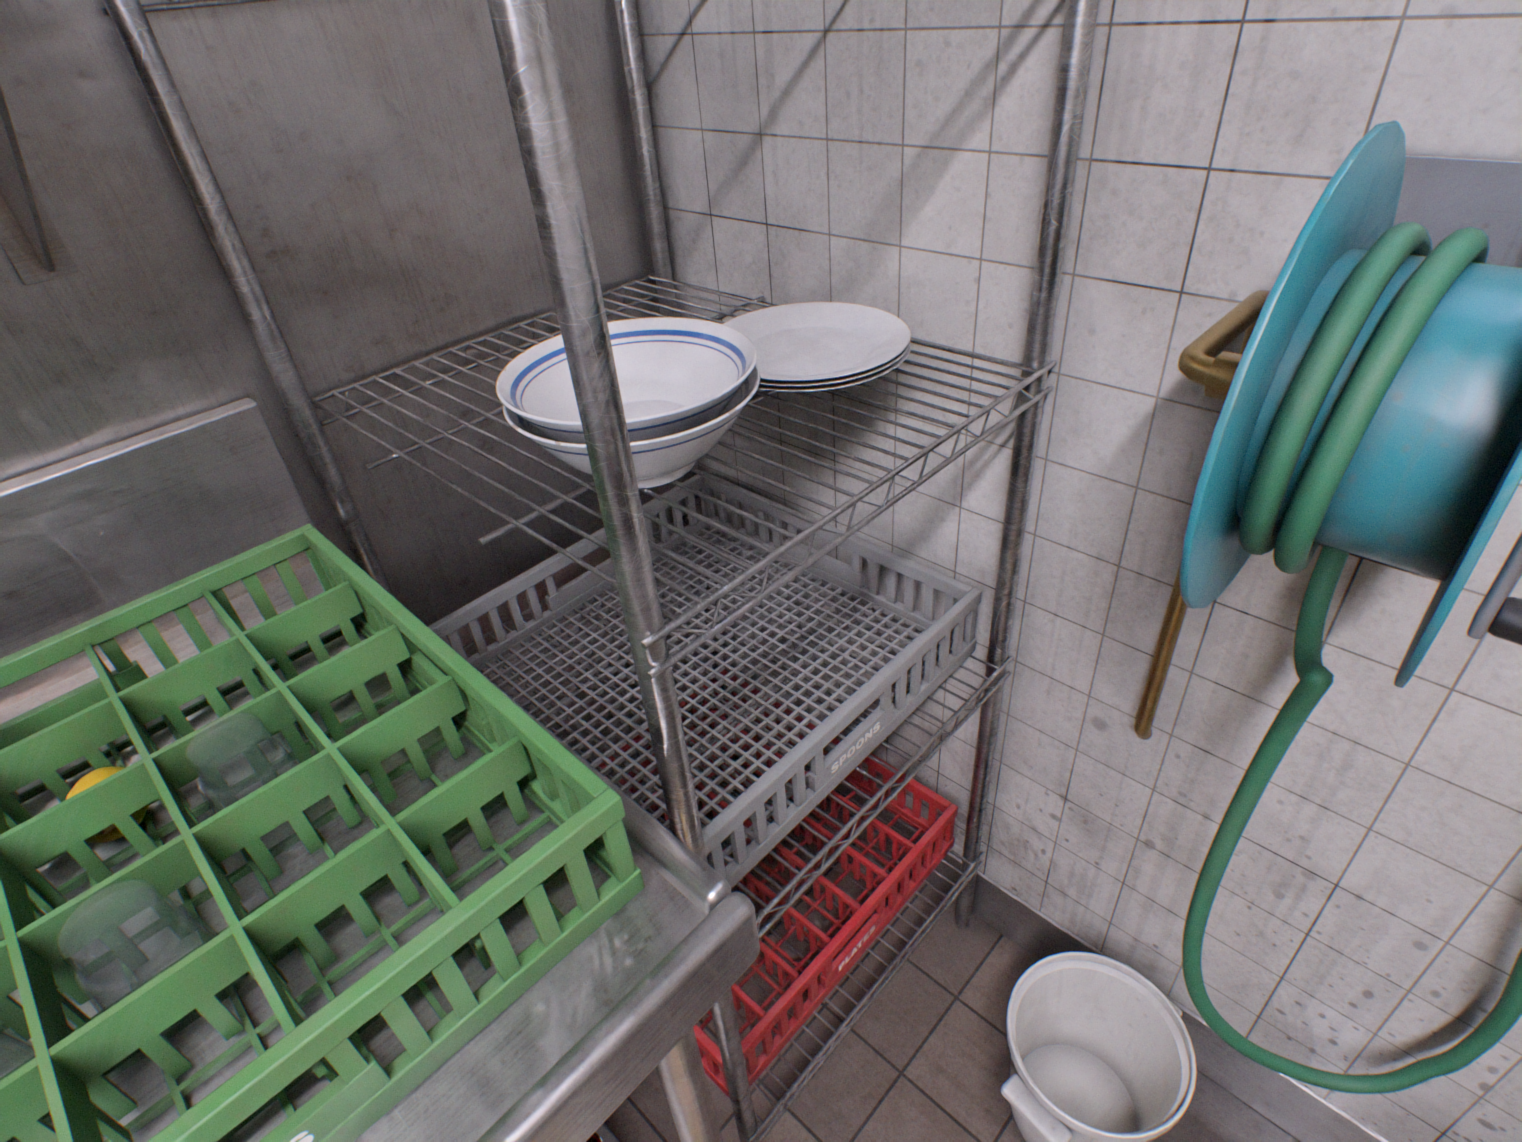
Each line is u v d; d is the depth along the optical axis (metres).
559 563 1.149
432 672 0.703
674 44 0.989
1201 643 0.879
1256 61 0.615
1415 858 0.825
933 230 0.867
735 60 0.939
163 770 0.601
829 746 0.952
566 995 0.517
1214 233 0.688
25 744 0.617
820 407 1.110
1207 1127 1.156
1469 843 0.781
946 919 1.433
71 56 0.674
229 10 0.735
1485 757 0.734
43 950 0.497
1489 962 0.823
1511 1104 0.882
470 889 0.583
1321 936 0.950
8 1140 0.466
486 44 0.901
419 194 0.907
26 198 0.590
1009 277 0.833
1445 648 0.715
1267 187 0.647
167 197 0.751
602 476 0.464
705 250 1.120
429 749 0.681
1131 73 0.675
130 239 0.743
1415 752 0.776
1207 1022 0.896
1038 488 0.929
